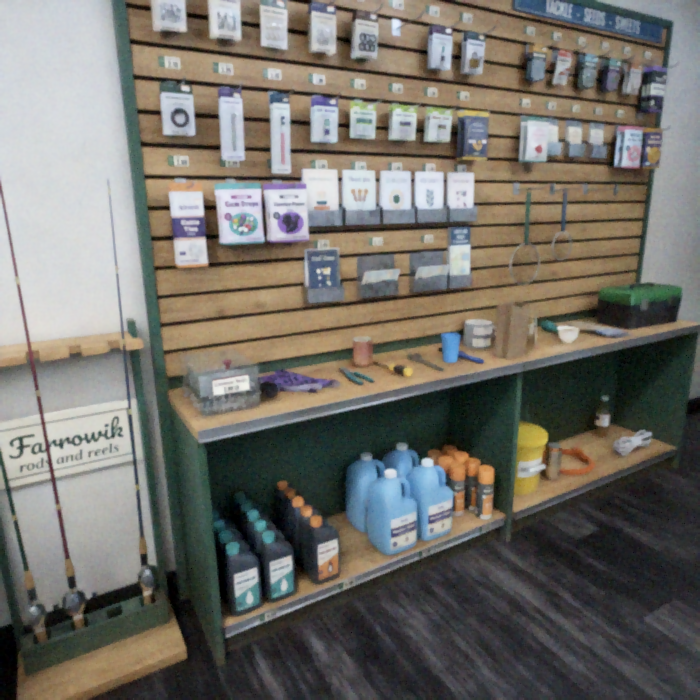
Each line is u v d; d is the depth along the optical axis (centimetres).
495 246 225.5
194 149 156.1
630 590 186.9
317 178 176.1
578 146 230.4
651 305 241.8
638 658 159.0
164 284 160.1
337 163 179.5
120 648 160.9
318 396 161.3
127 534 174.6
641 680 151.6
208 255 164.7
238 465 187.6
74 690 147.0
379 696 147.9
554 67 217.9
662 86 241.8
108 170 149.1
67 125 142.0
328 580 175.1
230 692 149.8
